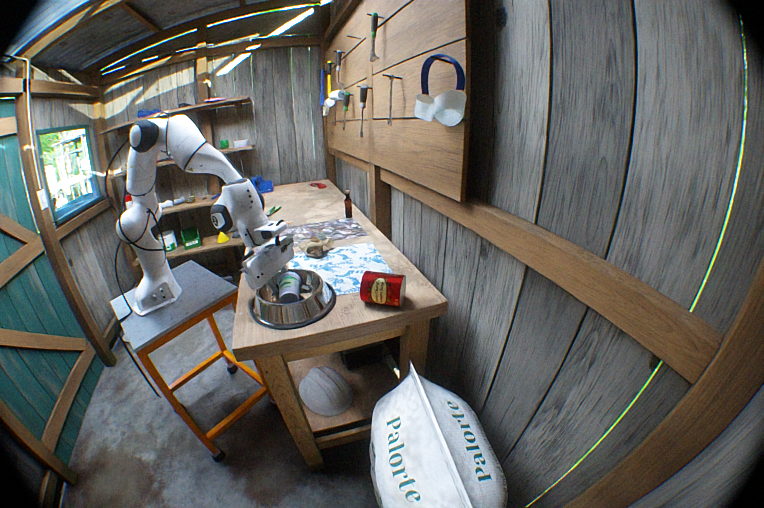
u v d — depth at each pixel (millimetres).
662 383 299
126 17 1013
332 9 1771
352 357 1320
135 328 765
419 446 580
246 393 1446
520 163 565
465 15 484
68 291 1127
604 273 371
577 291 427
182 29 1492
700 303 244
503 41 498
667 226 290
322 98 1944
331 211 1574
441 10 549
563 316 519
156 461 936
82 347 1181
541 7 373
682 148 240
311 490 973
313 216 1506
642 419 326
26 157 725
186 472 935
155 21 1294
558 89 420
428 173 803
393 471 550
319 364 1385
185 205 1936
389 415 693
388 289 747
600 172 390
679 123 233
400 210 1256
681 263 273
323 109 1910
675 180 264
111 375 1361
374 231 1292
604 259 414
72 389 956
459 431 619
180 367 1558
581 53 346
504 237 594
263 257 722
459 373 978
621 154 343
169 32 1455
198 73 1713
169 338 796
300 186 2197
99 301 1519
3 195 589
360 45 1126
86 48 1030
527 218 580
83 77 1179
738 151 159
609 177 375
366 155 1318
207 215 2303
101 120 1498
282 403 808
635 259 352
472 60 615
